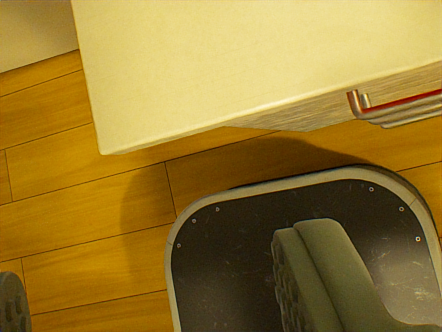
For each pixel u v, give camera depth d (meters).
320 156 1.194
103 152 0.410
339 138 1.186
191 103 0.391
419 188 1.118
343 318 0.067
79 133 1.408
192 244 1.006
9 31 1.197
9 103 1.496
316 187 0.945
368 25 0.356
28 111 1.471
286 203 0.959
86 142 1.397
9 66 1.464
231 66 0.384
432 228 0.877
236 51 0.385
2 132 1.490
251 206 0.979
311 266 0.077
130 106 0.407
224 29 0.390
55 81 1.455
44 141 1.440
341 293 0.071
